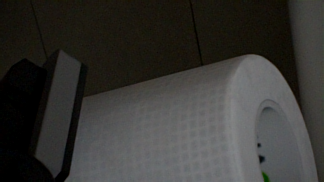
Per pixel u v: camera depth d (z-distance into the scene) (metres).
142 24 1.524
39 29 1.644
